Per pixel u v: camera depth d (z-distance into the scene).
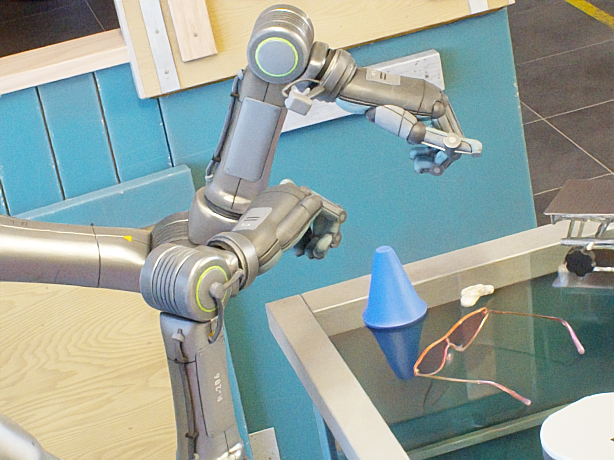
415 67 3.239
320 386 2.100
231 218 2.214
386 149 3.312
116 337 3.245
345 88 2.115
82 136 3.172
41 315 3.181
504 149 3.372
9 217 2.276
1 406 3.209
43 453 1.842
